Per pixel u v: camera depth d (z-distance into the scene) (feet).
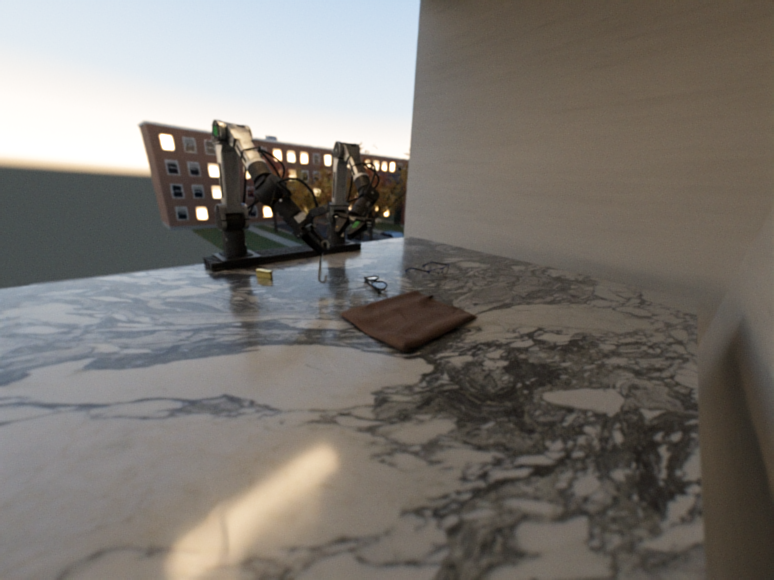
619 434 1.326
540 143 5.455
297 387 1.500
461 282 3.289
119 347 1.751
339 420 1.309
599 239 5.106
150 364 1.612
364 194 3.330
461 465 1.130
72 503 0.953
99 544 0.855
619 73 4.522
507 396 1.522
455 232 7.203
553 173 5.404
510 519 0.958
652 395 1.600
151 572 0.800
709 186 4.115
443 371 1.700
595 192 5.010
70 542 0.859
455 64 6.317
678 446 1.290
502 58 5.631
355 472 1.079
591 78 4.759
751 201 3.904
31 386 1.428
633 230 4.758
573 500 1.031
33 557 0.827
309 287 2.878
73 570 0.803
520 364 1.808
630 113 4.516
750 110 3.781
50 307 2.196
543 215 5.676
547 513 0.984
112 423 1.237
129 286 2.652
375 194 3.410
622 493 1.070
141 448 1.133
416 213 7.969
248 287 2.787
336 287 2.919
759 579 1.332
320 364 1.698
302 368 1.652
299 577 0.796
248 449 1.145
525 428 1.323
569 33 4.853
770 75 3.641
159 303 2.348
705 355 3.868
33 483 1.009
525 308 2.670
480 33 5.830
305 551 0.848
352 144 3.703
